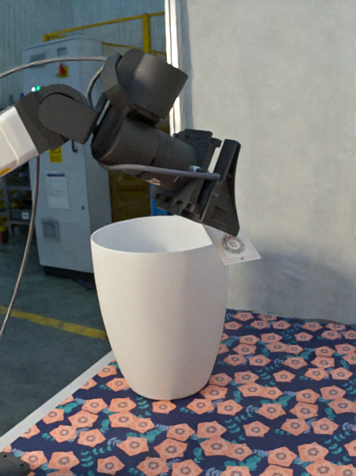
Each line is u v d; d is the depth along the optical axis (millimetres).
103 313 822
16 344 2672
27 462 670
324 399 812
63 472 652
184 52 1101
